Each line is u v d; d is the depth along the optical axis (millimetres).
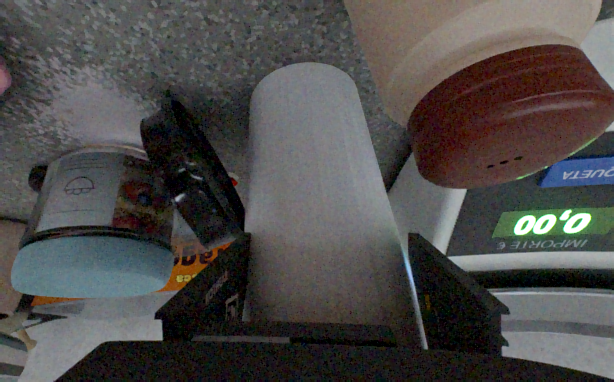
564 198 211
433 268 115
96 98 200
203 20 161
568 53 74
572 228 226
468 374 58
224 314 115
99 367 63
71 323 516
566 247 237
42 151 243
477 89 74
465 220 216
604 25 147
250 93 205
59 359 496
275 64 187
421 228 246
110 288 244
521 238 229
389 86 96
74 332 510
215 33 167
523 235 227
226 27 165
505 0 77
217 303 108
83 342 504
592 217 221
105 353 67
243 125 231
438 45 83
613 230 229
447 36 81
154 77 189
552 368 61
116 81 190
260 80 196
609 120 75
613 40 154
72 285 226
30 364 495
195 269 382
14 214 325
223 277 113
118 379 59
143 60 179
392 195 302
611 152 194
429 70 86
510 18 78
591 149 192
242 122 228
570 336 524
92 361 65
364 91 211
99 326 514
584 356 515
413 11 86
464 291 90
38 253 192
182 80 192
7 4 156
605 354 518
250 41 173
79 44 169
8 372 337
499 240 229
